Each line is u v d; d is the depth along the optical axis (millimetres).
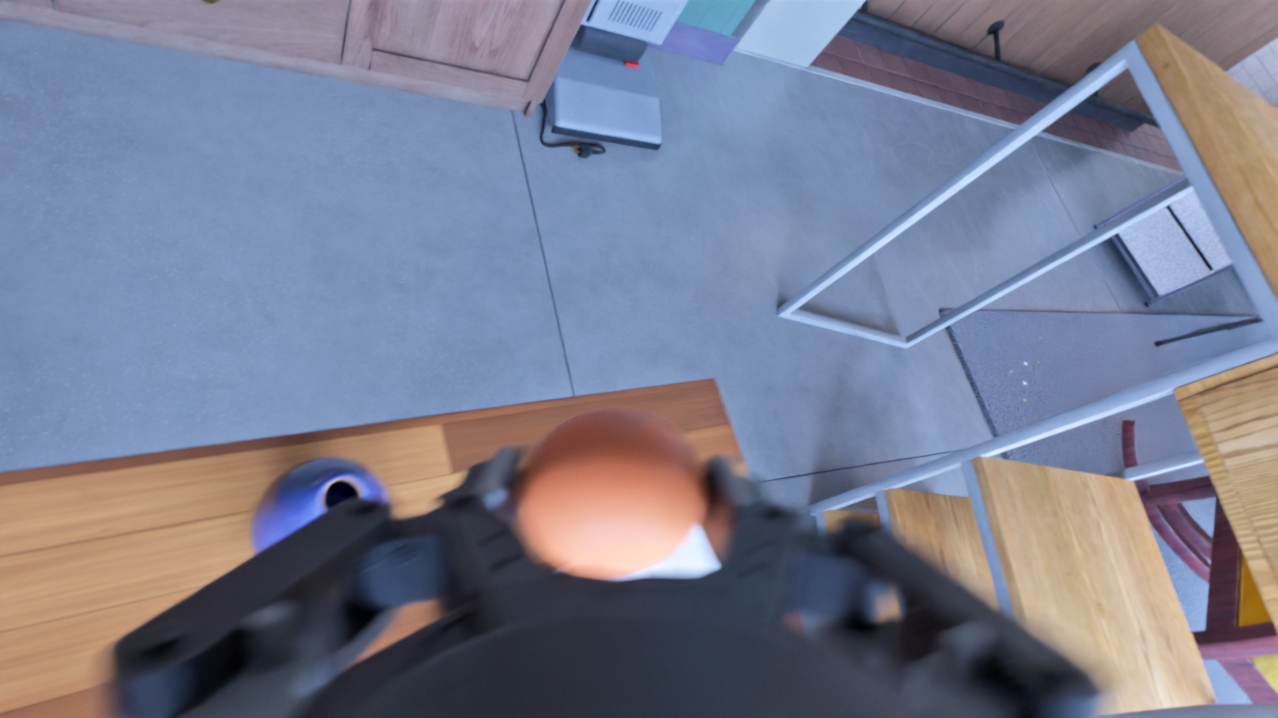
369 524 125
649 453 165
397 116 1516
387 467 454
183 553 382
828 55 2629
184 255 1172
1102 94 3603
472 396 1318
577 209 1658
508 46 1479
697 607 57
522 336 1430
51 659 338
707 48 2161
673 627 53
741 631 54
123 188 1171
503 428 506
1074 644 1132
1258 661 1626
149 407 1052
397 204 1420
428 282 1377
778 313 1841
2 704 323
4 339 1001
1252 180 945
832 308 1974
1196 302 3403
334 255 1305
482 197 1534
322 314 1245
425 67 1468
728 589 96
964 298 2350
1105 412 1052
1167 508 2211
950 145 2810
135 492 383
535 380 1400
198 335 1129
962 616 107
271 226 1269
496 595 90
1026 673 94
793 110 2333
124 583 364
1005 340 2340
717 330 1712
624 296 1612
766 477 1587
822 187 2218
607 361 1508
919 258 2320
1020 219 2832
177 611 94
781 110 2296
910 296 2195
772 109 2272
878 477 1767
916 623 116
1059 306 2668
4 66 1162
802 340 1852
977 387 2138
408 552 132
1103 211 3319
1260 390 882
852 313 2010
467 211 1498
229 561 390
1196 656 1286
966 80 3189
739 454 604
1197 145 1000
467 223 1484
